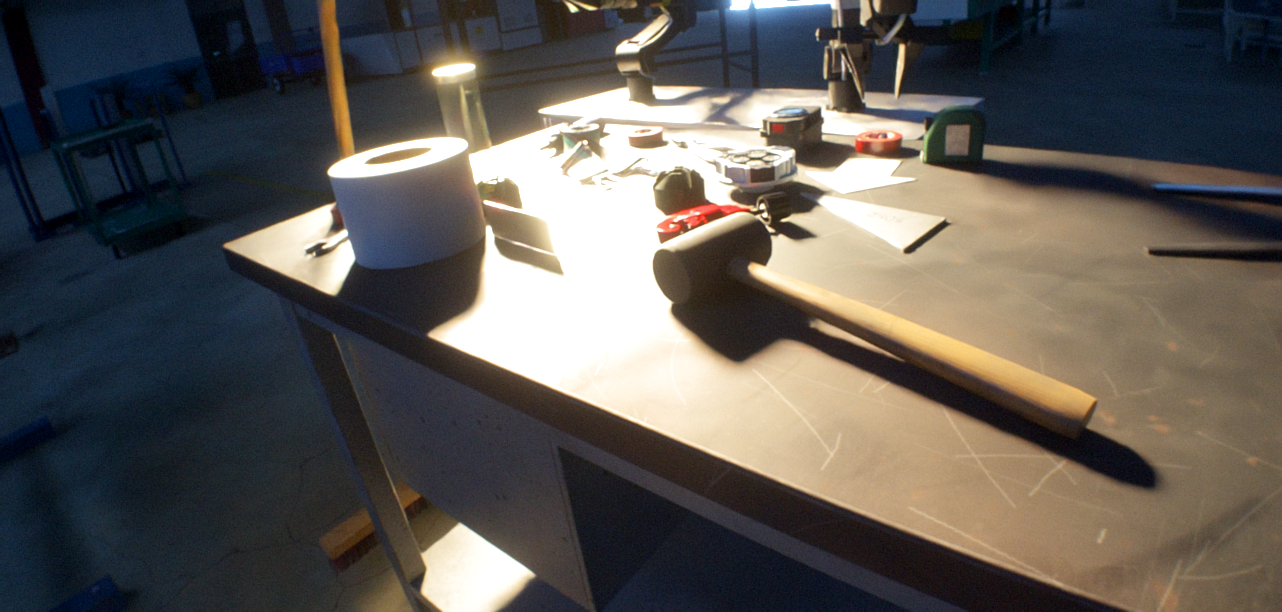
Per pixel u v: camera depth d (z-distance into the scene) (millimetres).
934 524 289
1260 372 341
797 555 409
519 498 769
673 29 1575
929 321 450
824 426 363
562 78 2466
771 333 462
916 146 852
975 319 444
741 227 521
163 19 14186
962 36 6122
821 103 1250
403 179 633
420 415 863
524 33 15255
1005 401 339
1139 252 501
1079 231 552
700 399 401
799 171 810
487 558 1149
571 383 435
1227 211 551
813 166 823
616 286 566
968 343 419
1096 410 340
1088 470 302
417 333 536
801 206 694
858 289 506
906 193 691
